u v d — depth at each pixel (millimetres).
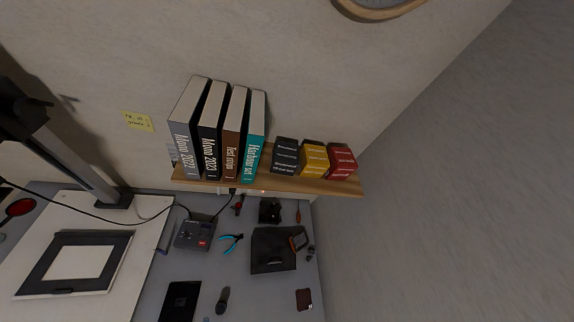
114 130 581
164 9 342
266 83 479
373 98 540
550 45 310
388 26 388
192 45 395
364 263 670
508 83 355
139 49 395
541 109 311
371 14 331
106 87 461
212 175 491
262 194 1051
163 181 861
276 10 354
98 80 445
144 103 506
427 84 512
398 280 529
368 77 483
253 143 393
